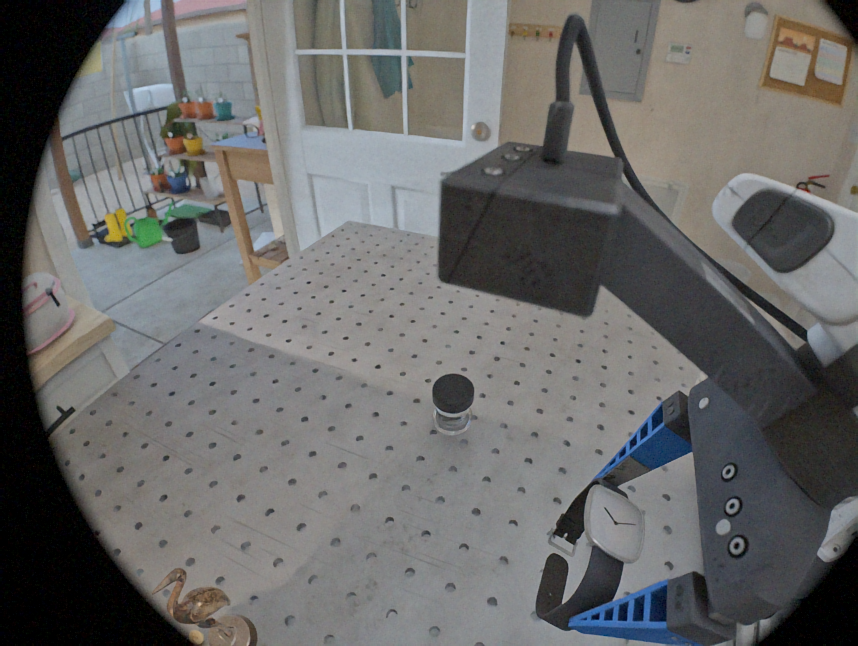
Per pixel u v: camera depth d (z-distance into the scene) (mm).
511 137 2522
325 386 682
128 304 2146
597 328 866
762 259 126
